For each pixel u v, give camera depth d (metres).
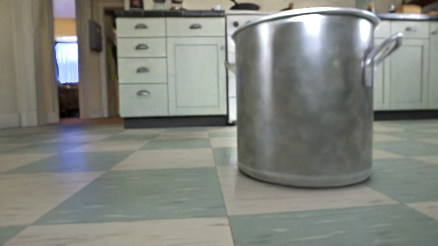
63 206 0.417
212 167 0.667
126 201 0.436
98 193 0.479
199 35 1.834
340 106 0.460
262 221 0.351
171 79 1.836
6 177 0.601
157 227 0.340
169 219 0.364
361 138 0.482
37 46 2.365
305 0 2.506
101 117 4.287
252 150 0.540
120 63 1.798
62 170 0.662
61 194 0.476
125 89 1.813
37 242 0.304
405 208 0.376
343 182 0.472
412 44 1.980
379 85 1.985
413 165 0.626
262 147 0.516
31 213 0.389
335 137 0.463
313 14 0.450
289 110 0.475
